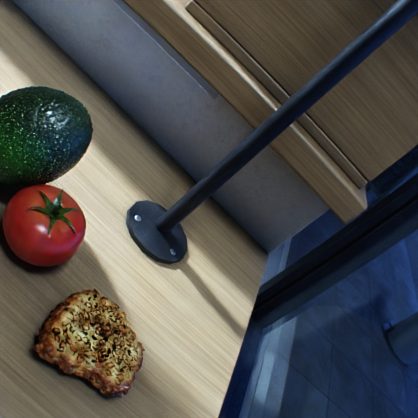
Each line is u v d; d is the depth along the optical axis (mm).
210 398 342
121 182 435
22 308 277
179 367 341
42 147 276
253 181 521
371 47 298
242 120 493
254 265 513
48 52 485
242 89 407
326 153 432
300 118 424
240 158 362
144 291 367
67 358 254
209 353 374
